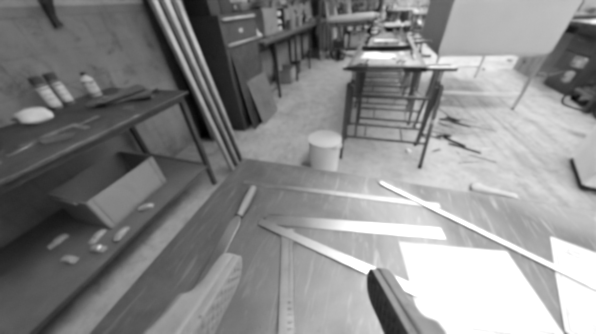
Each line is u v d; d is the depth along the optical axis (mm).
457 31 2590
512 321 342
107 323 378
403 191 586
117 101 1405
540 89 3408
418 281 399
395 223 505
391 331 84
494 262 417
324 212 545
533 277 392
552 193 1705
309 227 510
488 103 3121
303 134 2747
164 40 2173
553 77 3402
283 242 481
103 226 1390
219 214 563
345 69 1904
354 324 353
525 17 2351
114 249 1272
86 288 1345
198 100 1670
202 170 1861
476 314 352
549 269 401
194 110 2686
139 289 422
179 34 1471
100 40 1692
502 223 486
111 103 1394
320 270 428
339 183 628
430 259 430
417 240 466
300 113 3282
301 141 2611
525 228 472
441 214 517
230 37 2354
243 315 374
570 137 2302
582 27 2892
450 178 1920
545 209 508
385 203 556
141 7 1944
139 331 365
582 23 2901
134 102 1422
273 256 459
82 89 1631
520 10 2331
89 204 1249
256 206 577
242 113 2802
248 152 2491
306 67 5629
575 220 479
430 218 509
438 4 3074
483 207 525
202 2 2109
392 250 452
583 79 2990
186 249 486
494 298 369
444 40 2678
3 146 1021
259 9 3256
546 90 3360
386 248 456
